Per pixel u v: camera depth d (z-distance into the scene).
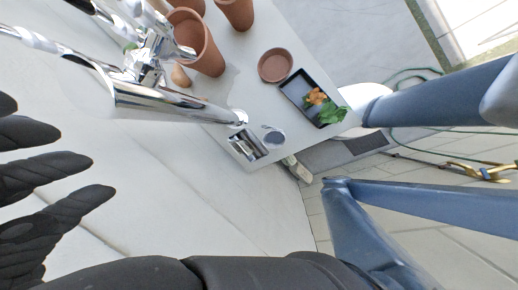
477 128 0.786
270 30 0.335
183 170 0.319
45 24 0.296
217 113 0.270
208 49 0.285
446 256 0.383
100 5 0.337
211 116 0.253
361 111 0.767
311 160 1.254
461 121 0.358
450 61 0.777
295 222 0.614
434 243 0.421
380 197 0.288
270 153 0.487
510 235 0.157
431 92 0.432
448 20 0.716
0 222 0.117
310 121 0.406
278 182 0.839
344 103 0.365
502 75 0.187
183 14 0.269
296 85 0.370
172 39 0.115
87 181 0.179
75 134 0.203
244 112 0.440
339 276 0.052
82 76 0.102
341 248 0.139
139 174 0.234
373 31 0.799
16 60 0.208
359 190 0.334
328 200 0.278
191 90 0.455
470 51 0.744
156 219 0.209
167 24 0.103
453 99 0.372
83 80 0.104
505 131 0.670
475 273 0.333
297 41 0.332
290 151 0.465
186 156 0.357
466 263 0.354
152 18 0.093
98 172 0.194
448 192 0.202
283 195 0.741
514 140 0.603
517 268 0.311
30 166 0.052
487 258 0.345
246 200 0.431
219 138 0.512
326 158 1.210
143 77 0.122
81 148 0.197
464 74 0.360
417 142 0.953
